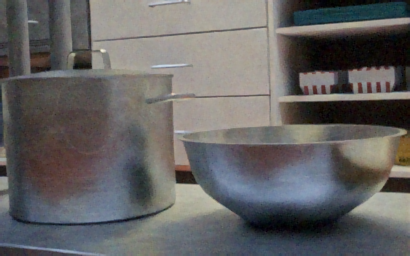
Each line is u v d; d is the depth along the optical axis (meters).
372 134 0.767
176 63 2.208
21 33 1.103
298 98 2.066
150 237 0.656
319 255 0.563
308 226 0.662
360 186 0.617
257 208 0.633
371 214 0.731
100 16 2.340
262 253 0.577
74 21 2.396
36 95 0.727
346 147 0.590
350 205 0.638
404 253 0.559
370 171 0.616
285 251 0.581
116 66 2.324
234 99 2.117
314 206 0.616
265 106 2.068
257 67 2.070
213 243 0.621
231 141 0.827
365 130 0.780
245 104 2.100
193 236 0.654
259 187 0.609
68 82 0.717
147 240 0.644
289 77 2.239
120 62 2.315
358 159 0.601
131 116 0.744
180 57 2.199
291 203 0.611
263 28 2.051
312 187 0.598
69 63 0.846
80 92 0.718
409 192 1.956
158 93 0.780
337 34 2.217
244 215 0.671
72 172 0.724
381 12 1.981
